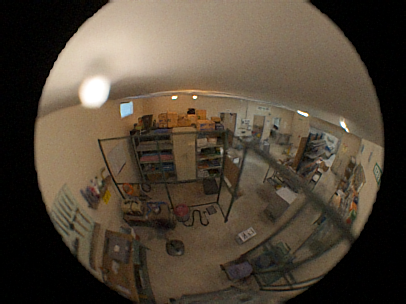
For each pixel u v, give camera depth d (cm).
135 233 137.6
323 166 388.4
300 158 281.0
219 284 71.0
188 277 84.5
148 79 65.2
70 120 51.8
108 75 30.8
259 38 15.5
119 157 202.4
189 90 186.4
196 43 22.2
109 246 53.3
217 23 12.4
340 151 304.9
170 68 46.5
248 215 233.0
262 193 303.7
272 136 855.0
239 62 36.1
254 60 30.8
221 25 13.0
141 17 6.3
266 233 174.9
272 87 74.3
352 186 94.5
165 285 54.3
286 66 26.8
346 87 11.4
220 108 500.9
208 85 117.0
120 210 154.5
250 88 105.8
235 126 562.7
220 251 146.7
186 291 50.0
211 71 55.3
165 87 125.3
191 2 5.6
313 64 15.6
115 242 65.7
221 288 61.0
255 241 160.8
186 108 458.2
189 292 48.5
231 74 58.5
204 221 219.4
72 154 58.0
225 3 5.8
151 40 16.6
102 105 129.0
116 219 126.6
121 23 5.2
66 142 46.5
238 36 16.8
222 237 179.4
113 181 161.0
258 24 10.2
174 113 297.8
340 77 10.2
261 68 37.8
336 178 289.5
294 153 584.4
